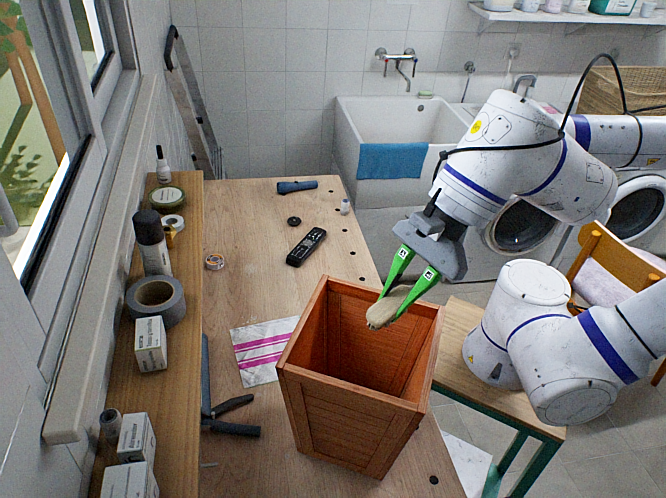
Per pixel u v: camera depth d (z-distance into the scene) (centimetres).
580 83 65.6
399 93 255.4
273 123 252.3
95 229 75.6
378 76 247.1
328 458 95.8
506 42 248.9
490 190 62.8
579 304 267.7
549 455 114.7
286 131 256.7
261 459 96.8
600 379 89.0
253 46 225.7
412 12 230.0
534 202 68.3
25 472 45.6
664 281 88.9
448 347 128.5
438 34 239.3
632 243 277.0
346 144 232.6
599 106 239.1
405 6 227.6
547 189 64.8
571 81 271.2
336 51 234.8
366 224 232.6
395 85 252.1
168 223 107.1
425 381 76.6
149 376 76.3
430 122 261.3
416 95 252.4
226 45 223.1
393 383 102.8
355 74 244.1
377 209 228.0
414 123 259.7
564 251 269.7
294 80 239.9
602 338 89.1
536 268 112.0
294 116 252.1
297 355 84.7
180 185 119.7
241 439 99.8
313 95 246.8
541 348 96.5
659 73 256.3
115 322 81.8
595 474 191.4
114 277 69.7
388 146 207.0
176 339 82.3
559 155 62.8
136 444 59.8
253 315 126.7
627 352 87.1
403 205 229.5
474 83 260.3
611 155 77.9
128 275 93.9
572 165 63.8
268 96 242.5
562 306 103.7
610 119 77.6
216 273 138.2
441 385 120.0
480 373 120.4
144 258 87.5
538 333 98.9
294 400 83.0
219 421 99.2
